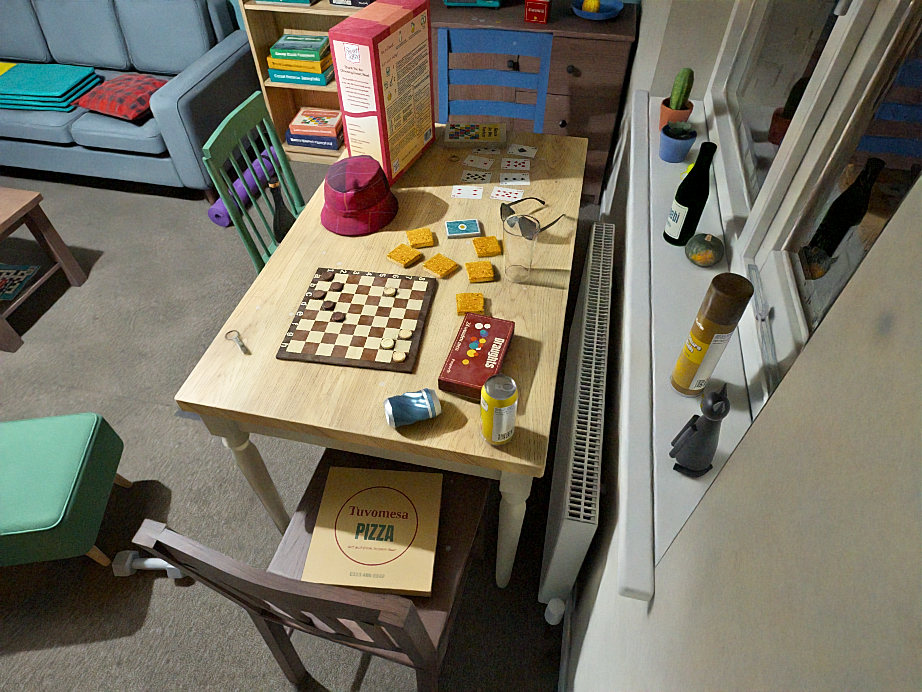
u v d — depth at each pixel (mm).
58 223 2834
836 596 323
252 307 1326
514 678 1481
